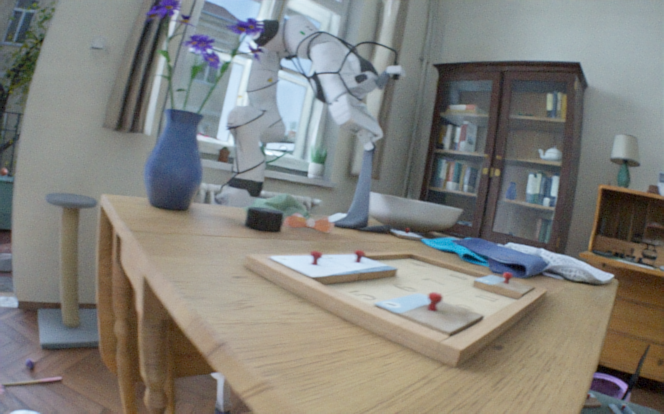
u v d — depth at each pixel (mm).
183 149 558
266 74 1182
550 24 2306
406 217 874
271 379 144
